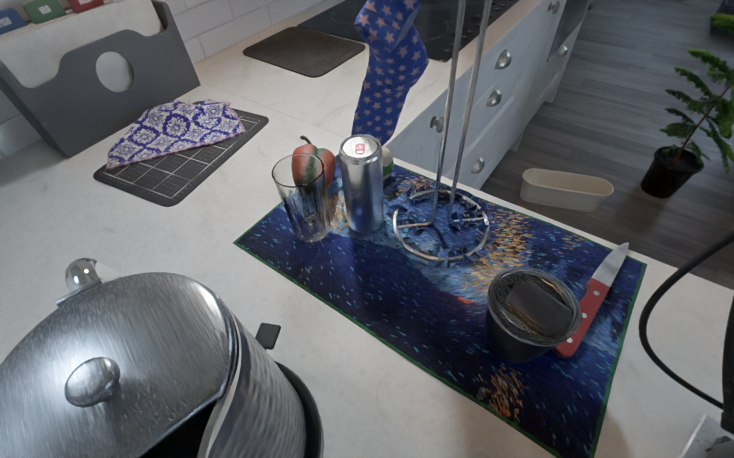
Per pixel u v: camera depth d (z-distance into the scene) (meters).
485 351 0.432
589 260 0.508
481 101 1.154
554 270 0.500
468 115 0.420
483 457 0.364
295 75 0.918
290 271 0.524
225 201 0.629
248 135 0.751
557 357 0.423
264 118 0.790
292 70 0.928
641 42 2.900
